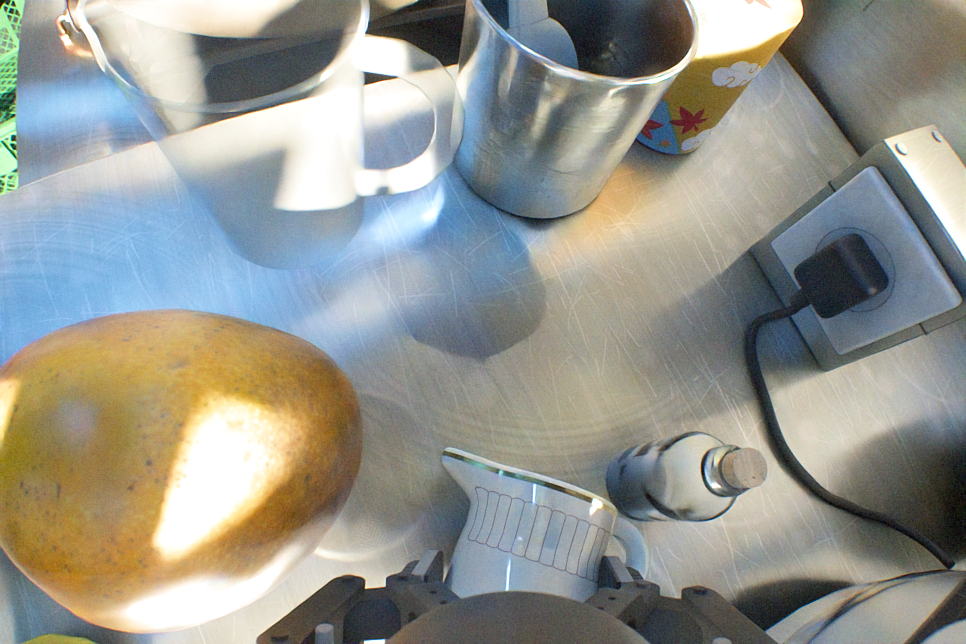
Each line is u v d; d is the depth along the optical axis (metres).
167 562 0.140
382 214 0.307
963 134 0.333
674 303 0.322
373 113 0.331
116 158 0.288
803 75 0.438
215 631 0.219
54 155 0.468
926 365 0.346
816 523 0.289
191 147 0.299
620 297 0.317
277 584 0.179
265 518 0.159
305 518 0.174
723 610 0.147
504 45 0.216
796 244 0.300
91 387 0.140
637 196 0.346
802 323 0.327
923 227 0.233
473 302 0.297
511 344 0.292
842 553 0.285
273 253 0.286
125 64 0.519
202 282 0.273
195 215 0.285
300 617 0.138
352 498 0.250
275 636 0.121
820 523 0.289
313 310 0.279
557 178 0.281
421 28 0.607
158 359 0.154
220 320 0.185
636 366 0.302
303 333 0.274
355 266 0.292
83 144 0.478
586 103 0.227
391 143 0.325
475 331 0.291
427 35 0.605
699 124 0.332
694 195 0.356
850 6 0.372
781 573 0.275
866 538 0.291
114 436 0.136
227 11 0.411
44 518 0.127
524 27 0.266
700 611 0.147
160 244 0.276
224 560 0.151
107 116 0.494
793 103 0.415
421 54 0.592
